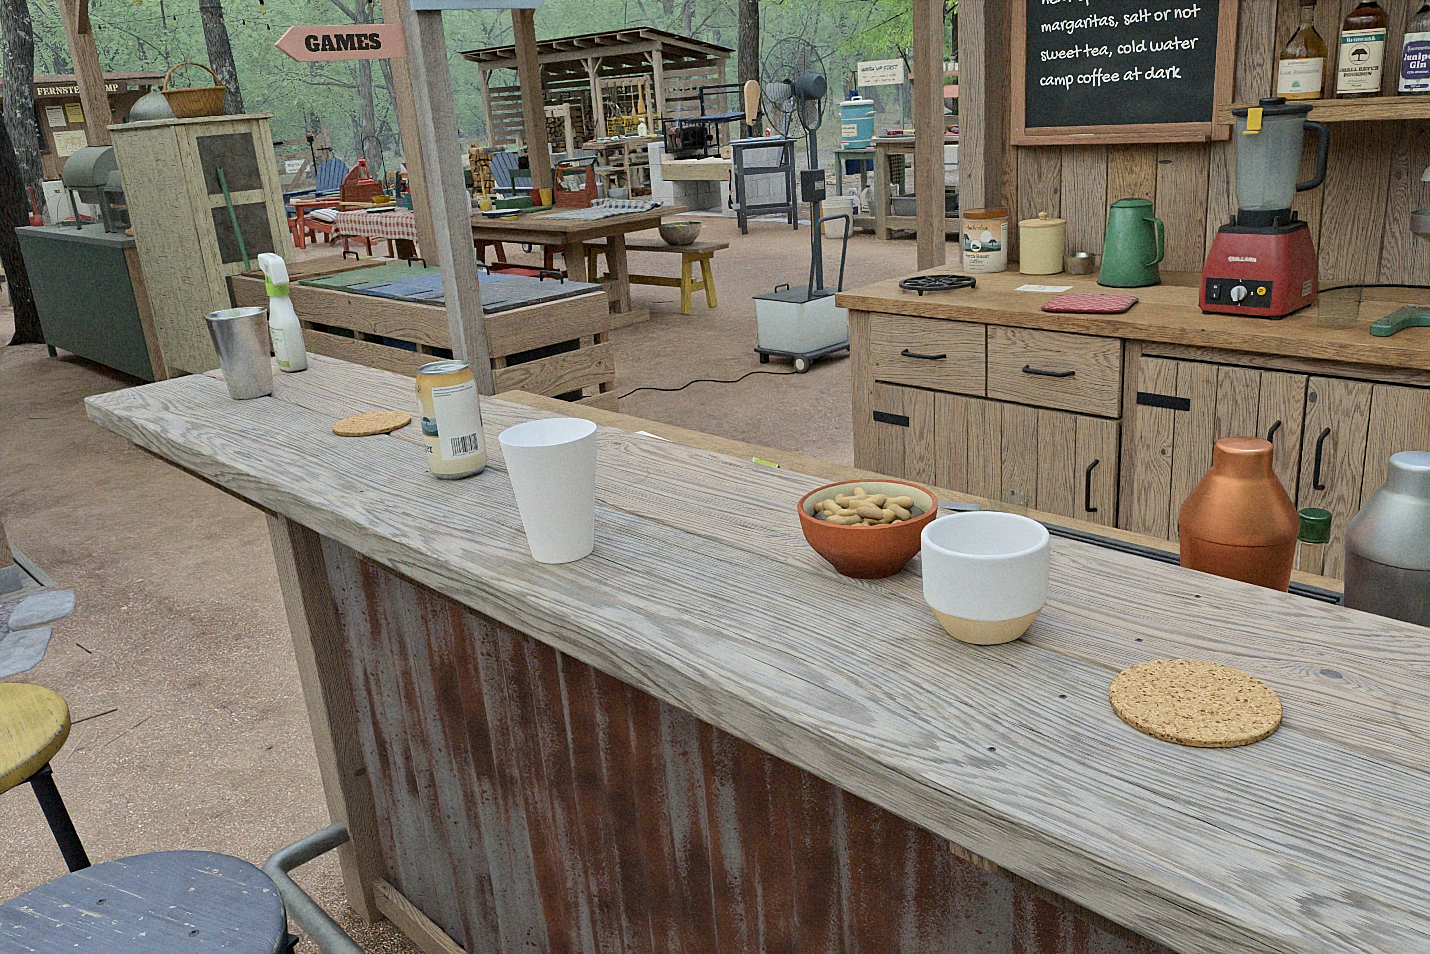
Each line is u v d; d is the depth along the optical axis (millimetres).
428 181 3637
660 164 13908
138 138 5758
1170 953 901
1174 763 662
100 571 4067
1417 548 844
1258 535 905
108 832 2543
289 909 1928
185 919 1088
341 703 2058
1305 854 579
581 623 901
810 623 866
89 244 6726
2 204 8455
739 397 5688
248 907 1098
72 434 5969
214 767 2768
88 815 2613
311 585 1977
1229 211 2898
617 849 1496
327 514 1211
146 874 1158
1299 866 571
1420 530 846
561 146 20823
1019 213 3329
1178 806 624
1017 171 3302
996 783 656
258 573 3938
